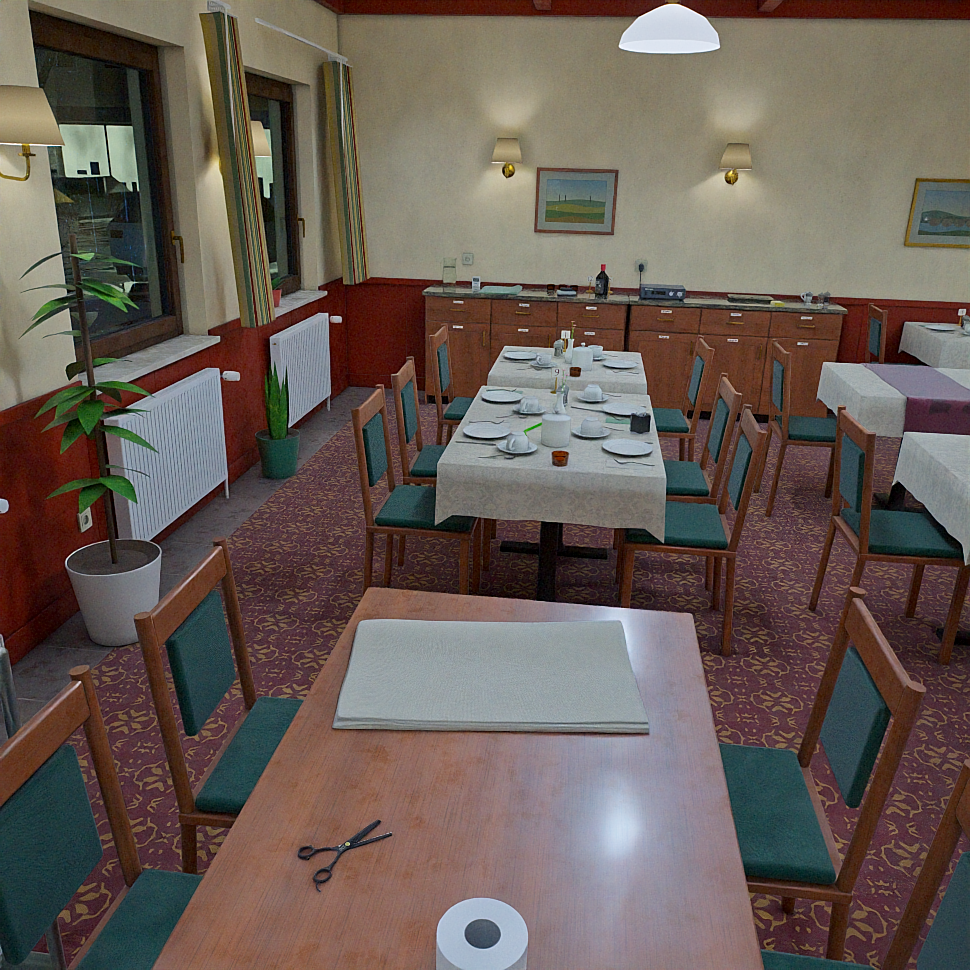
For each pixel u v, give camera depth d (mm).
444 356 4886
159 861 2289
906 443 3618
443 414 4885
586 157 6469
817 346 6252
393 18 6319
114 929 1513
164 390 4014
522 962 1057
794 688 3149
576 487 3068
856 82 6082
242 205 4376
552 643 1877
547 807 1433
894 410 4256
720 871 1311
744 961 1162
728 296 6653
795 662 3319
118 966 1444
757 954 1173
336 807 1419
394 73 6443
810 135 6230
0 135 2703
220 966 1133
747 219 6472
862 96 6106
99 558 3336
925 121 6108
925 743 2861
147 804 2491
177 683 1829
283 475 5096
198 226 4393
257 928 1191
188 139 4255
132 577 3193
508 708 1672
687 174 6420
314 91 5981
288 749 1557
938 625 3628
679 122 6310
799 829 1791
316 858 1314
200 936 1176
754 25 6044
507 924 1091
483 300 6445
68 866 1445
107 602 3195
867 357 6466
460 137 6534
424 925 1203
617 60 6225
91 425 2978
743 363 6355
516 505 3115
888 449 5999
